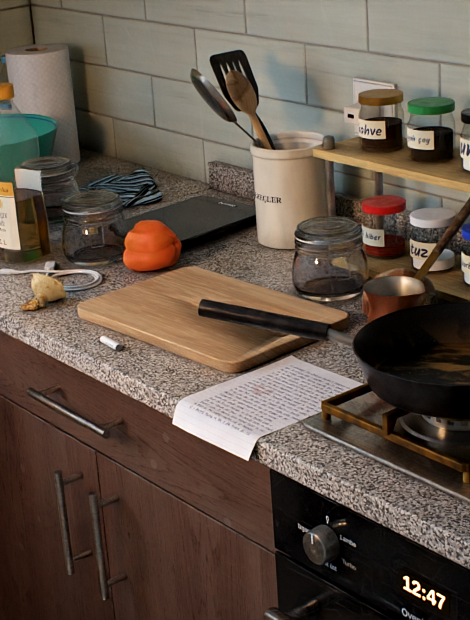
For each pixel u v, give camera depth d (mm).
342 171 2258
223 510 1713
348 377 1685
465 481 1399
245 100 2186
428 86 2050
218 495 1713
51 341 1877
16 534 2250
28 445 2119
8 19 2888
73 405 1961
